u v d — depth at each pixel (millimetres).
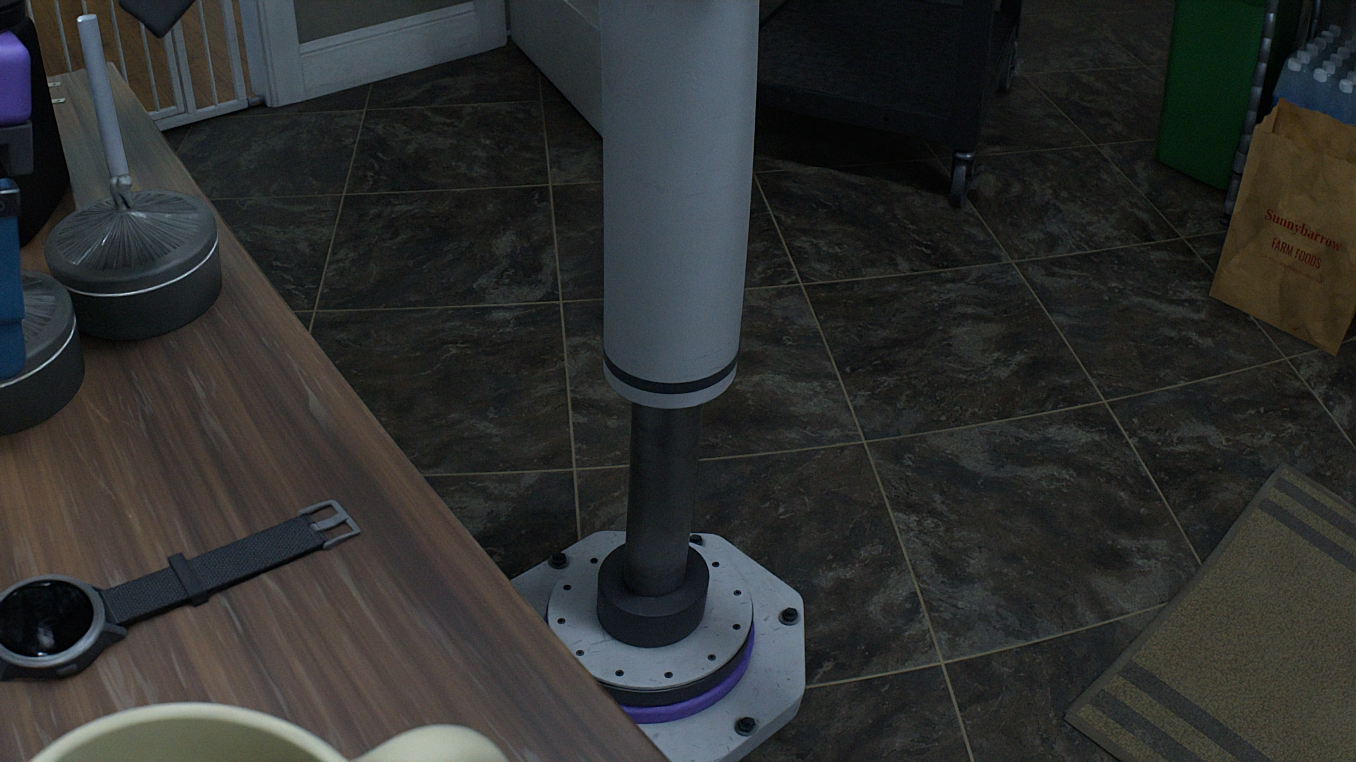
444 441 1484
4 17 385
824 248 1840
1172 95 1877
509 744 271
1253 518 1036
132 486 388
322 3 2607
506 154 2297
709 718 949
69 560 350
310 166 2319
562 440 1463
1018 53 2551
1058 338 1497
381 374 1641
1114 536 1097
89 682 297
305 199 2185
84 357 469
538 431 1486
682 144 751
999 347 1507
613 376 875
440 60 2795
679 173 761
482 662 302
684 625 977
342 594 334
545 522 1316
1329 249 1266
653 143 759
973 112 1783
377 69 2718
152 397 440
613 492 1354
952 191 1867
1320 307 1293
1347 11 1664
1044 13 2798
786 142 2229
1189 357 1377
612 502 1337
